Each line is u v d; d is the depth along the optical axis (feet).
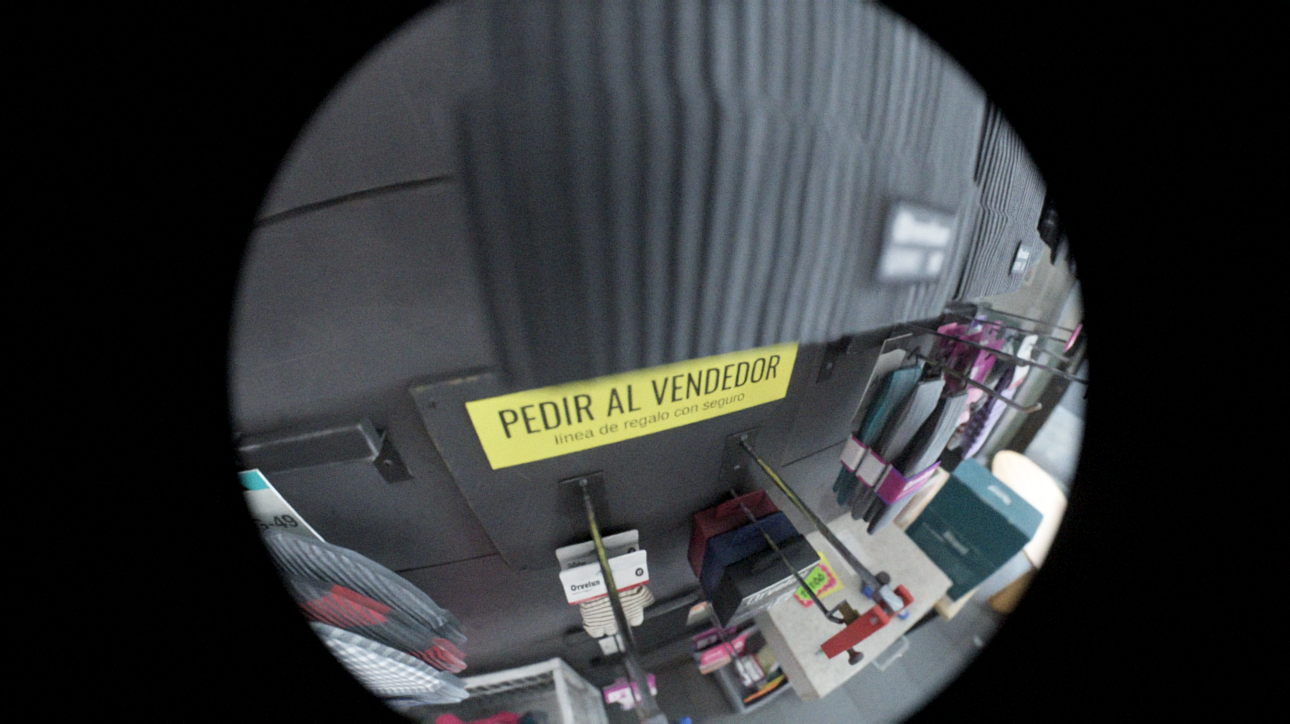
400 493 0.806
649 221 0.204
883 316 0.366
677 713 2.991
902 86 0.225
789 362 1.029
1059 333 3.881
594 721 2.098
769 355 0.976
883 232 0.292
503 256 0.192
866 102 0.227
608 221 0.196
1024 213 0.575
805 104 0.204
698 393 0.946
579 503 1.006
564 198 0.181
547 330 0.219
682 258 0.227
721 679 3.203
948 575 2.005
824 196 0.246
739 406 1.046
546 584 1.325
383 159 0.441
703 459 1.135
